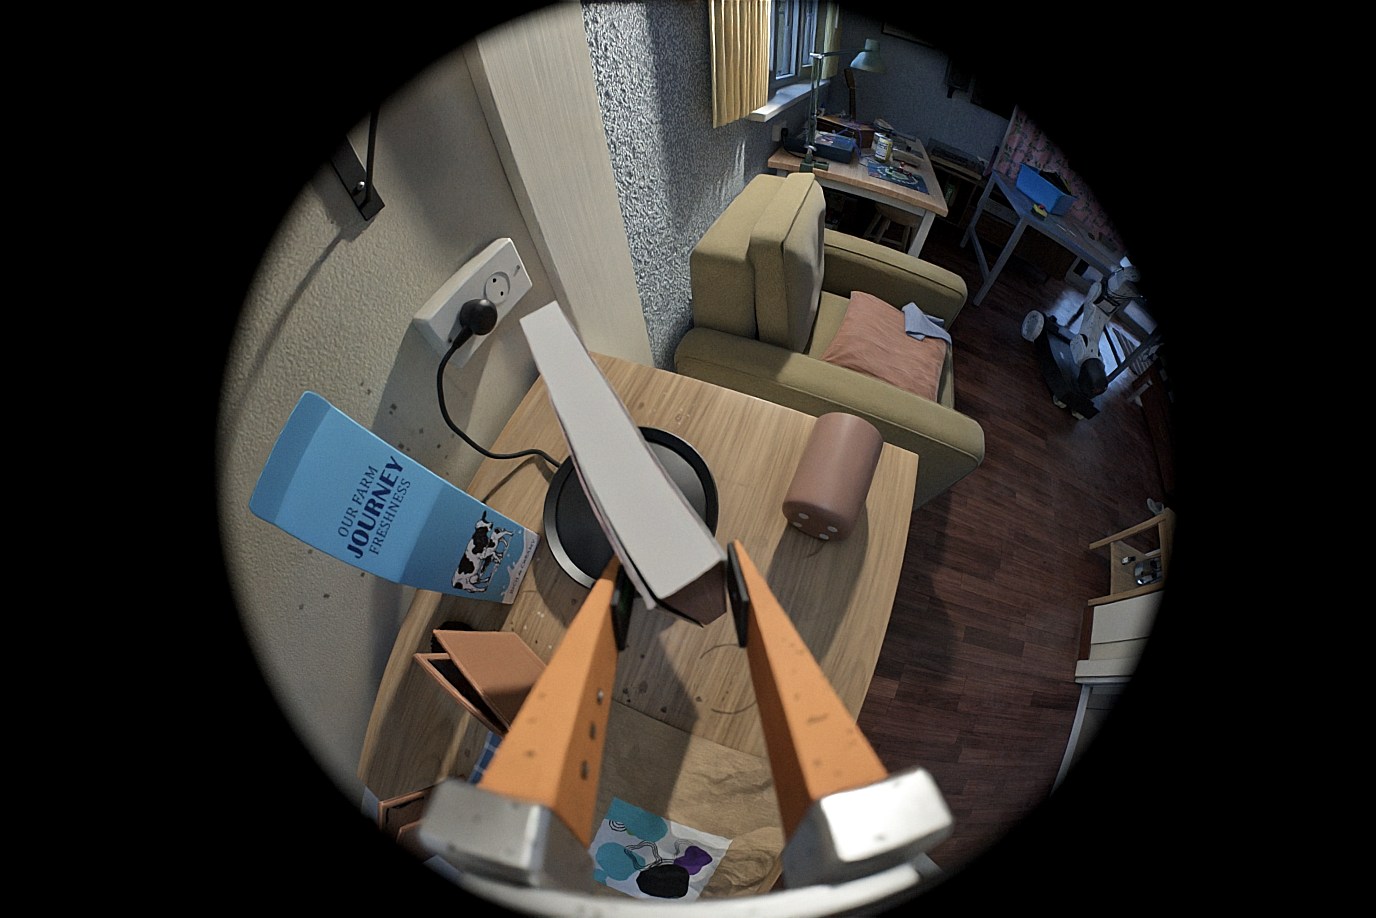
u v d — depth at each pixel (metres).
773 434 0.391
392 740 0.247
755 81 0.530
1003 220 1.694
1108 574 0.967
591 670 0.062
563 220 0.362
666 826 0.224
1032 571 1.047
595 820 0.226
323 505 0.135
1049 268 1.722
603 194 0.403
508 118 0.214
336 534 0.141
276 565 0.165
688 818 0.228
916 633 1.017
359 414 0.234
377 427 0.257
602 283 0.498
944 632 1.005
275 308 0.125
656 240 0.624
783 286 0.672
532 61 0.186
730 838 0.217
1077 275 1.871
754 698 0.280
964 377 1.460
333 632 0.230
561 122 0.271
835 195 1.920
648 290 0.682
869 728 0.897
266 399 0.140
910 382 0.848
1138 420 1.308
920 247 1.074
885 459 0.372
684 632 0.309
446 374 0.322
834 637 0.298
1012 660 0.914
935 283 0.927
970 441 0.660
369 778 0.217
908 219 1.355
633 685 0.289
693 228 0.755
